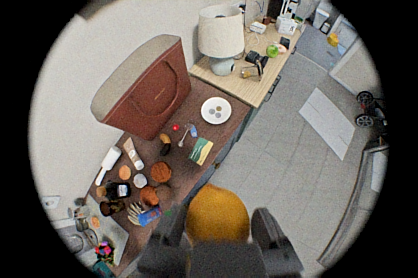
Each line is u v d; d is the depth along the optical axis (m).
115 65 0.315
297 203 1.023
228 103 0.452
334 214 0.896
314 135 1.212
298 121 1.285
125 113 0.274
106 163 0.407
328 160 1.101
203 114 0.451
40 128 0.182
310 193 1.031
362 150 1.044
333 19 1.586
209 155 0.427
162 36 0.322
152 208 0.358
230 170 1.213
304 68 1.521
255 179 1.159
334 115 1.242
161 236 0.069
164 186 0.365
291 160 1.168
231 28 0.328
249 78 0.568
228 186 1.168
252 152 1.242
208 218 0.104
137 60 0.322
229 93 0.567
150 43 0.319
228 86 0.564
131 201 0.399
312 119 1.264
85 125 0.326
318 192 1.017
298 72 1.502
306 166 1.125
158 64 0.277
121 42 0.281
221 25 0.315
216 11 0.366
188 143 0.447
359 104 1.243
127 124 0.303
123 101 0.250
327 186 1.017
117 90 0.321
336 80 1.409
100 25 0.197
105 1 0.160
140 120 0.335
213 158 0.423
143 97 0.298
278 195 1.080
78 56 0.200
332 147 1.130
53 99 0.192
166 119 0.459
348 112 1.232
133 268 0.914
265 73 0.572
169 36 0.316
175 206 0.106
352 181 0.963
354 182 0.953
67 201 0.340
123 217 0.380
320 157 1.128
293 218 0.980
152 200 0.377
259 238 0.087
